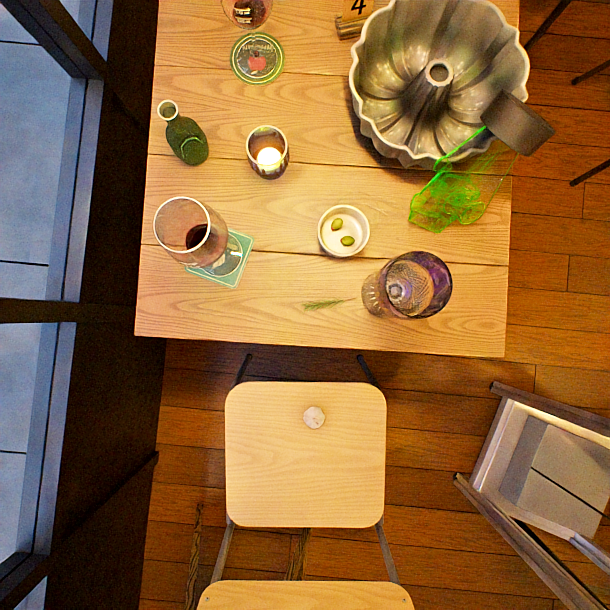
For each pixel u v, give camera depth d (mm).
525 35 1423
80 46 717
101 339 925
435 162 574
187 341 1386
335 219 624
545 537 1361
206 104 651
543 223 1399
